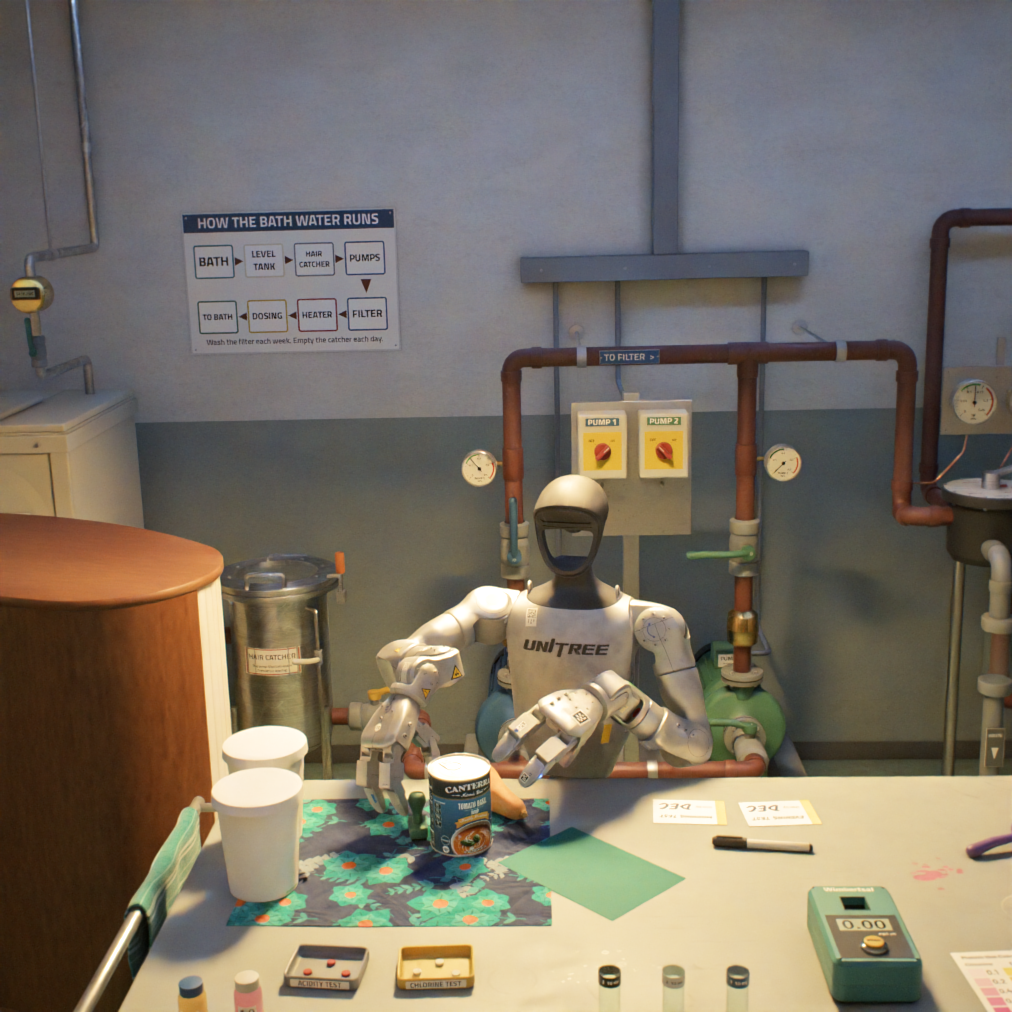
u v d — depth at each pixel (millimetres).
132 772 2446
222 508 4120
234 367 4018
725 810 1971
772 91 3768
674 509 3392
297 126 3850
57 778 2455
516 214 3878
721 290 3900
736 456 3445
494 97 3806
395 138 3845
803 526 4049
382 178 3872
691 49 3752
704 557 3428
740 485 3453
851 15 3713
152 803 2472
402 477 4071
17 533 2842
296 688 3633
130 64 3832
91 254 3961
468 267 3918
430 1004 1527
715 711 3585
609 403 3338
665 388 3973
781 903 1716
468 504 4081
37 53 3837
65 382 4053
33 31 3823
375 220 3895
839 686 4159
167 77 3835
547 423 4013
